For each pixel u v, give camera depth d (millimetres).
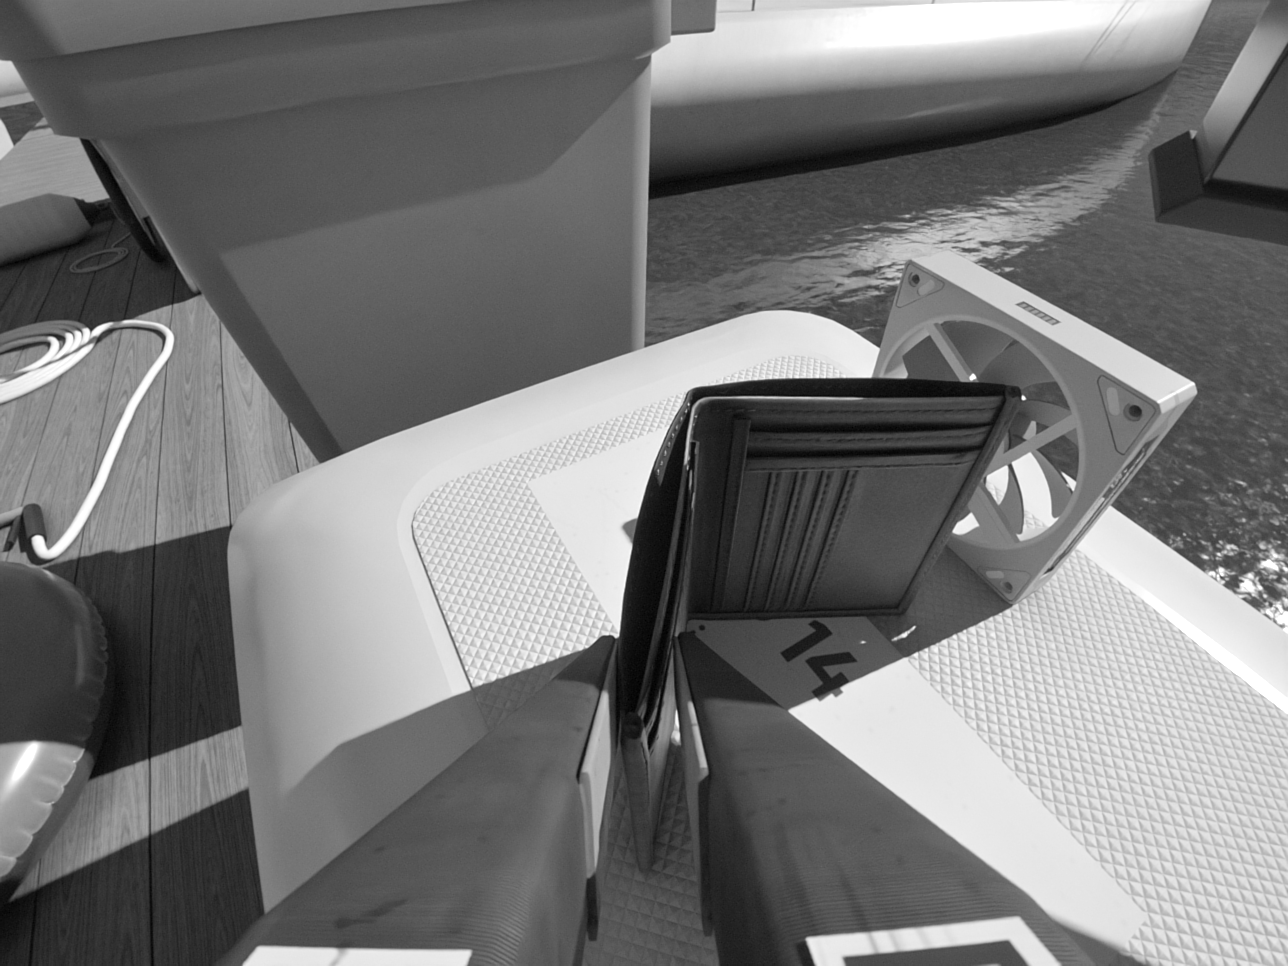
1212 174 139
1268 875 182
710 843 60
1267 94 122
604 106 491
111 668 818
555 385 398
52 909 655
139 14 298
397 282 500
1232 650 245
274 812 242
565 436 351
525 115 463
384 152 428
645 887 188
